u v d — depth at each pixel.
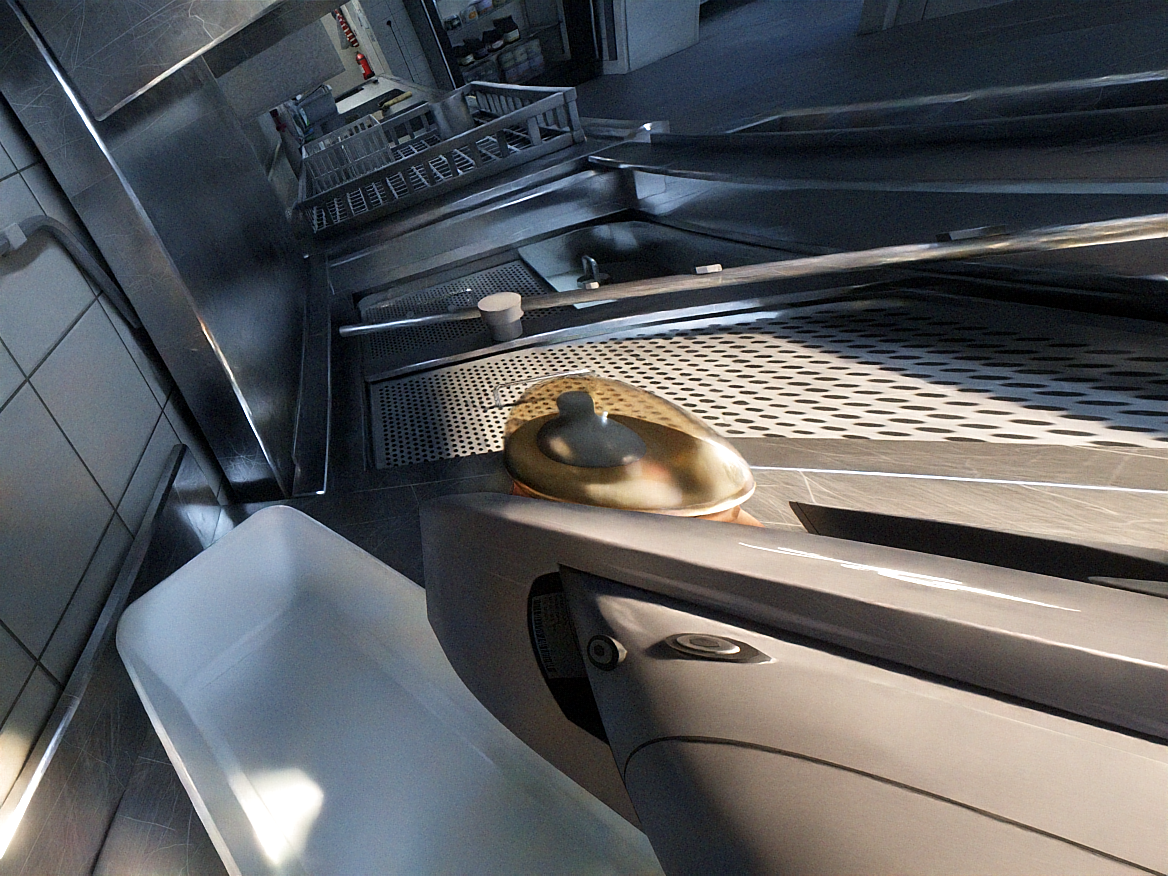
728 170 0.444
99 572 0.377
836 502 0.229
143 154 0.442
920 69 0.478
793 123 0.502
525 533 0.115
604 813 0.177
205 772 0.238
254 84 1.257
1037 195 0.380
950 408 0.312
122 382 0.473
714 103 1.789
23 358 0.382
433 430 0.512
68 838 0.255
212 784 0.231
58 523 0.360
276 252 0.740
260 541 0.347
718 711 0.072
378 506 0.381
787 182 0.406
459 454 0.460
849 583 0.082
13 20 0.363
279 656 0.324
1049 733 0.068
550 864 0.179
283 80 1.209
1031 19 1.472
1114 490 0.217
